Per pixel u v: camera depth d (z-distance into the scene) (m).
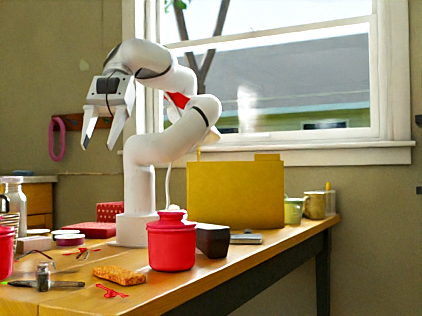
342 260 1.998
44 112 2.740
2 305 0.736
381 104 2.007
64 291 0.775
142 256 1.081
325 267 1.926
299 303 2.076
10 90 2.863
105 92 1.126
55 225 2.696
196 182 1.503
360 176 1.970
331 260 2.018
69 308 0.679
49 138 2.649
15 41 2.849
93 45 2.588
